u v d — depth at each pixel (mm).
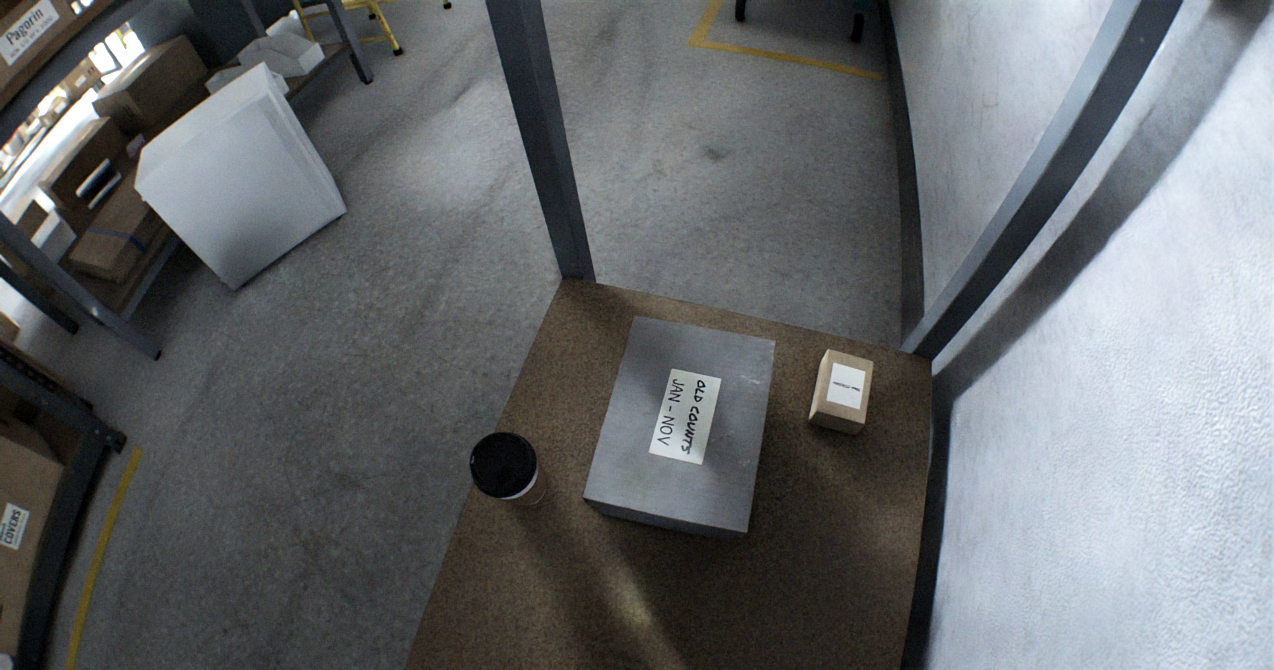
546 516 531
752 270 929
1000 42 529
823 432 564
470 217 1035
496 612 480
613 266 947
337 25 1186
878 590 471
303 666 598
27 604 469
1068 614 255
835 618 461
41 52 388
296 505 734
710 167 1075
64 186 982
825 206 1007
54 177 954
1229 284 170
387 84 1378
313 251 1024
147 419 822
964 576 426
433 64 1412
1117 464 255
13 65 362
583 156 1112
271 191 888
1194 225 202
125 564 653
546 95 442
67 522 620
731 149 1104
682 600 482
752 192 1032
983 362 515
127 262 797
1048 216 362
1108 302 299
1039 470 354
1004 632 323
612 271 941
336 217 1052
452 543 518
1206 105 179
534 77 414
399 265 981
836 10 1509
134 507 717
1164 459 209
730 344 513
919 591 513
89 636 558
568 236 613
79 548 656
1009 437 420
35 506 542
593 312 659
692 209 1012
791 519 518
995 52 548
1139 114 257
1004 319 481
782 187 1037
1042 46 413
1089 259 331
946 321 535
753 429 467
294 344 898
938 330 554
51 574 554
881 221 983
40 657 496
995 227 417
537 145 490
